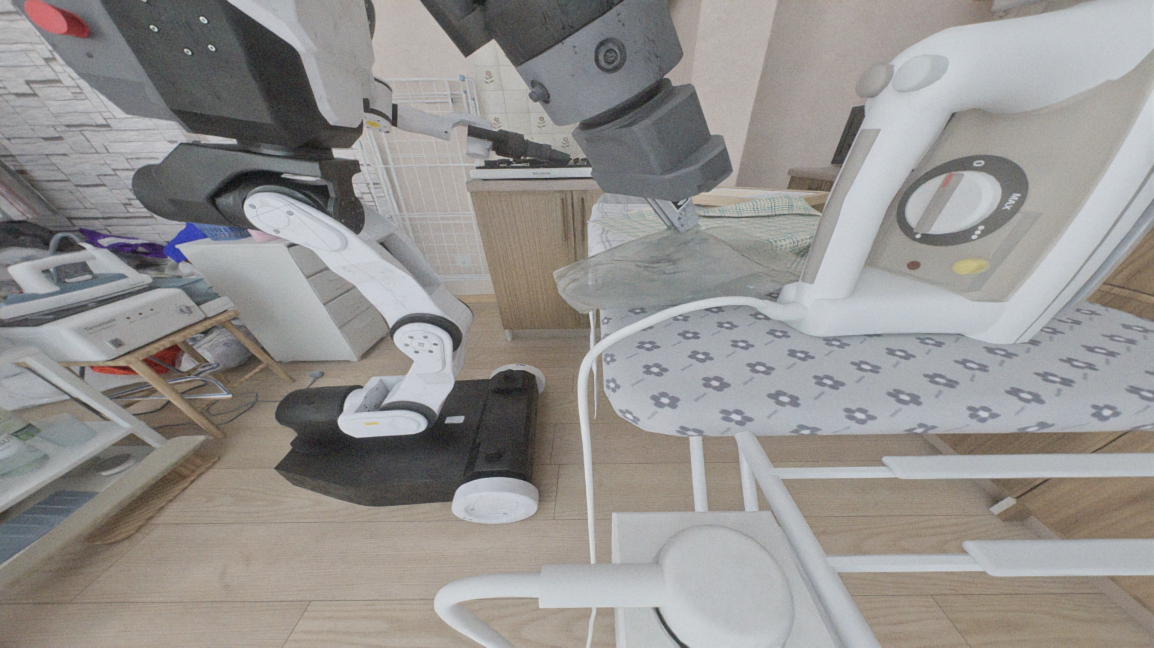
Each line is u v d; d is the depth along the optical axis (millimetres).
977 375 194
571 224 1349
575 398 1345
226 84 425
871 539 845
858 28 1387
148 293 1029
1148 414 171
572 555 823
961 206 200
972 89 148
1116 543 119
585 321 1656
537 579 102
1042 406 172
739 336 238
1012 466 148
